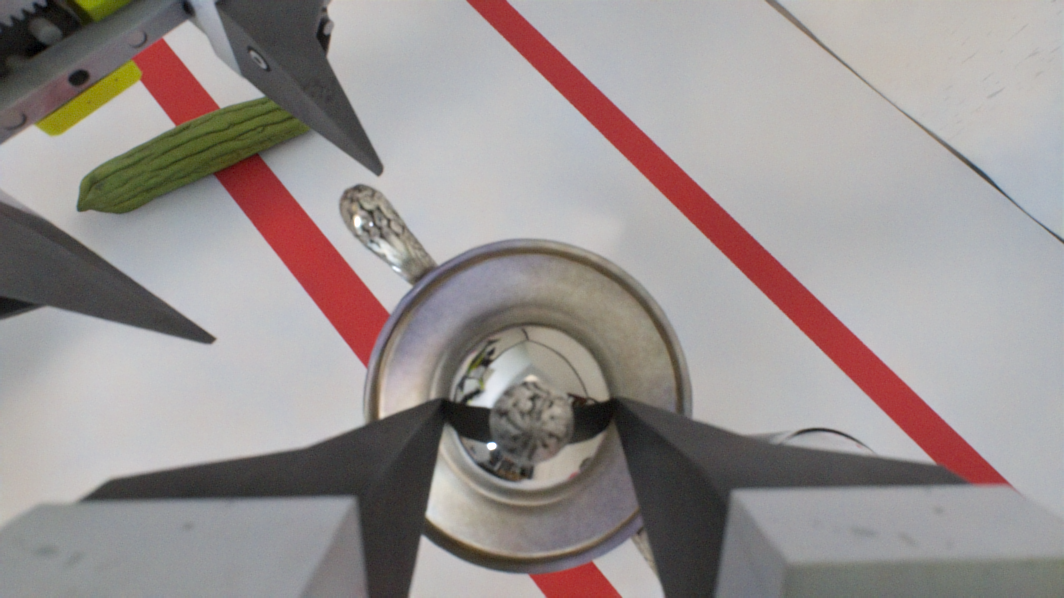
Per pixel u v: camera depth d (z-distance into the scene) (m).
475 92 0.390
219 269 0.306
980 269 0.398
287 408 0.282
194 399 0.276
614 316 0.127
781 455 0.066
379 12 0.407
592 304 0.127
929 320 0.371
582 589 0.269
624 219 0.365
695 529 0.063
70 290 0.107
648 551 0.123
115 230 0.306
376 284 0.318
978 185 0.434
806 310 0.358
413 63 0.392
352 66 0.382
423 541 0.266
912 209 0.412
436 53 0.400
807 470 0.061
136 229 0.308
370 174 0.348
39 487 0.250
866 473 0.060
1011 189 0.430
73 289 0.107
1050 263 0.411
